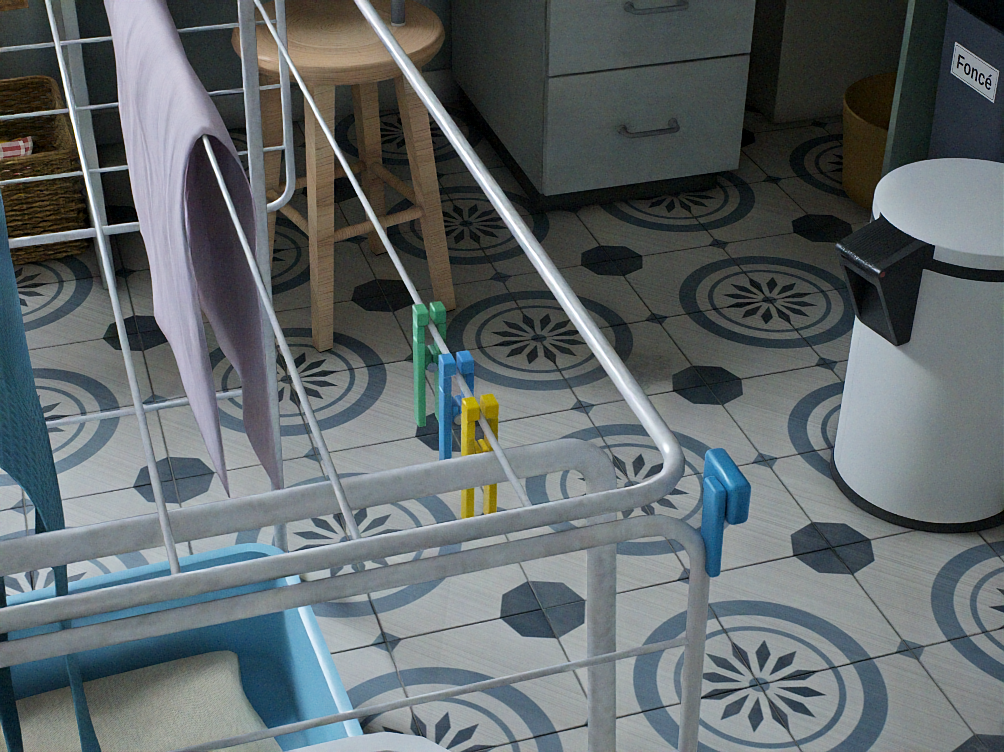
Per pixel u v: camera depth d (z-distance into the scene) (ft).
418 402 2.761
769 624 6.398
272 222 8.371
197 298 3.536
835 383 7.873
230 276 3.976
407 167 9.875
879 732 5.907
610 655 2.387
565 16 8.521
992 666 6.205
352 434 7.480
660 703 6.024
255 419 3.873
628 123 9.004
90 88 9.938
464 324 8.317
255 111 5.173
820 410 7.674
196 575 2.120
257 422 3.861
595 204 9.468
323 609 6.453
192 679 5.771
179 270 3.581
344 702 5.293
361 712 2.286
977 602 6.518
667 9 8.560
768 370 7.968
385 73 7.343
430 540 2.200
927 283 6.288
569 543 2.237
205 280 4.558
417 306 2.680
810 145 10.185
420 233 9.153
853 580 6.628
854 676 6.153
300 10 7.854
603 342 2.615
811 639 6.326
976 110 7.724
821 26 10.164
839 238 9.139
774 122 10.452
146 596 2.099
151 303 8.473
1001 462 6.738
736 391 7.808
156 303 4.473
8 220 8.625
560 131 8.895
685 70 8.932
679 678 6.137
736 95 9.126
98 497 7.062
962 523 6.875
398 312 8.413
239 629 6.103
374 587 2.164
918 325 6.405
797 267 8.851
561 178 9.064
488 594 6.538
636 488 2.285
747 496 2.253
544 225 9.245
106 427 7.513
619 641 6.308
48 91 9.414
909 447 6.716
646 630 6.362
